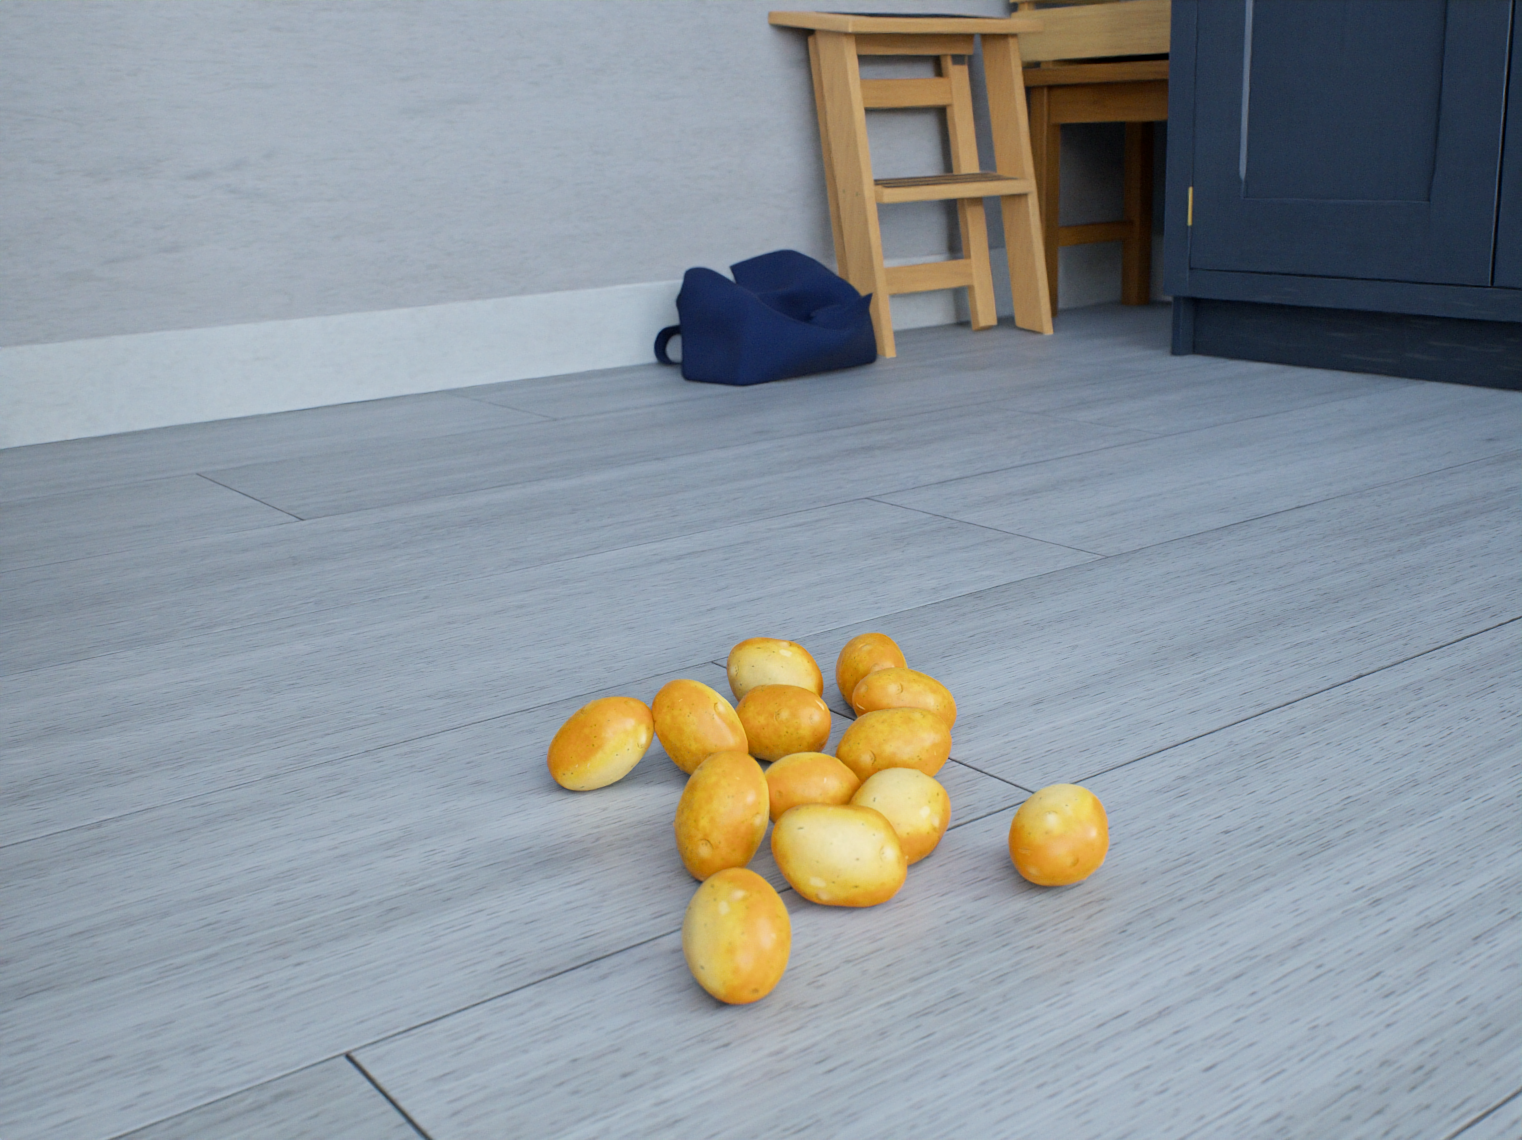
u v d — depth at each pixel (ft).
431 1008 2.260
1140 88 8.696
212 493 5.589
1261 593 4.043
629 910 2.523
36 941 2.489
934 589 4.171
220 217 6.920
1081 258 9.984
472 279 7.661
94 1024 2.249
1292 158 7.172
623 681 3.561
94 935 2.501
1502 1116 1.941
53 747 3.286
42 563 4.732
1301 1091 2.003
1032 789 2.922
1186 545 4.507
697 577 4.355
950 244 9.395
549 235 7.858
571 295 7.933
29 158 6.439
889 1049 2.123
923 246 9.277
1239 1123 1.945
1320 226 7.088
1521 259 6.408
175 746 3.269
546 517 5.082
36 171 6.462
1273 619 3.836
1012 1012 2.201
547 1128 1.981
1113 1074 2.052
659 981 2.311
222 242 6.944
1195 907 2.472
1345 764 2.985
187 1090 2.085
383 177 7.313
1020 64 8.712
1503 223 6.440
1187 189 7.608
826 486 5.378
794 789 2.623
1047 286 8.846
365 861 2.724
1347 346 7.275
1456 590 4.013
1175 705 3.307
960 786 2.945
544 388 7.595
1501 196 6.427
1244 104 7.291
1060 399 6.846
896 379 7.509
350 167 7.214
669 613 4.044
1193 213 7.606
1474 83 6.432
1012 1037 2.141
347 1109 2.033
